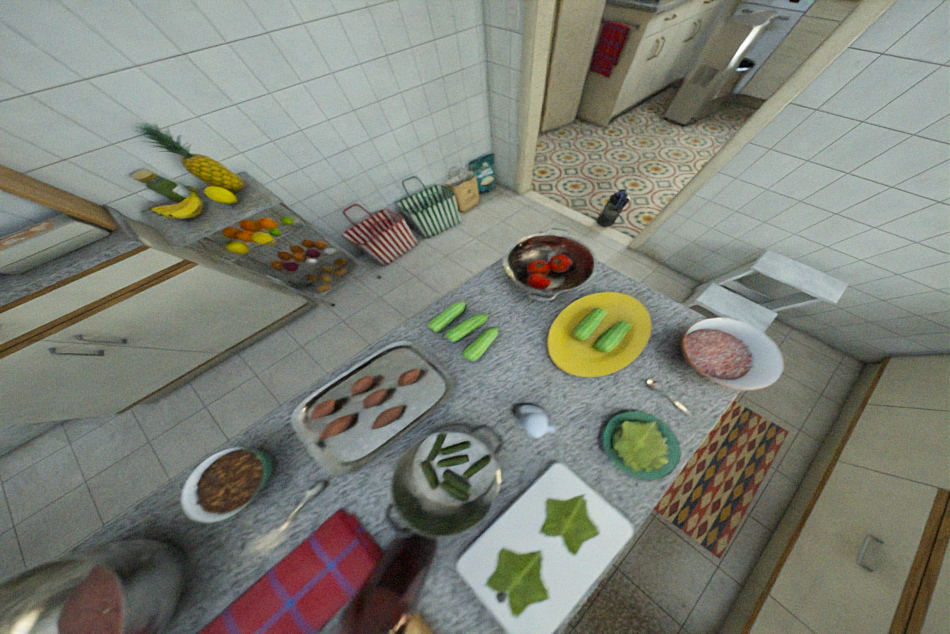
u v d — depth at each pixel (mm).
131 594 340
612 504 463
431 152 1572
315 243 1381
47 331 837
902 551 781
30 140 700
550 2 1052
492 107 1579
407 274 1759
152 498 481
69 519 1157
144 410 1372
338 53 967
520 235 1906
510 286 687
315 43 909
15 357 835
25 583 363
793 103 825
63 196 765
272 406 1369
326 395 560
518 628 384
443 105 1393
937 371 1101
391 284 1722
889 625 697
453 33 1164
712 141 2414
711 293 1371
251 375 1450
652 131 2510
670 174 2201
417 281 1730
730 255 1396
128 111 766
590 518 443
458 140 1636
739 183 1096
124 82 726
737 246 1330
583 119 2615
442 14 1084
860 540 859
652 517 1120
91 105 720
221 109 883
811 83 771
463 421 533
